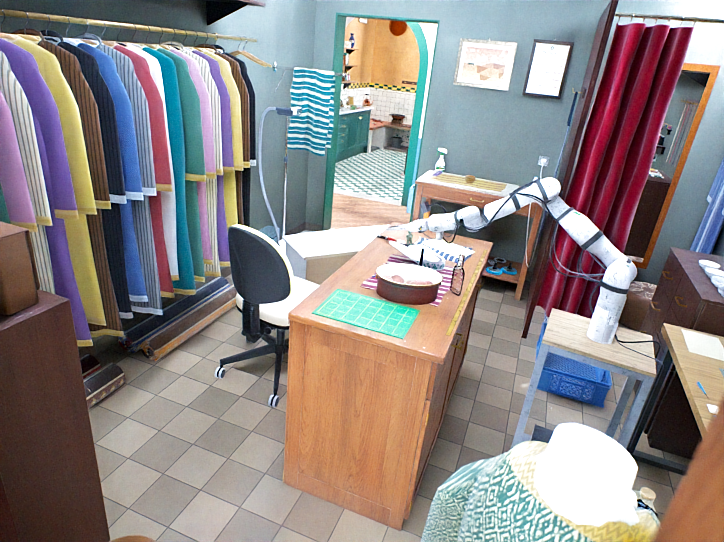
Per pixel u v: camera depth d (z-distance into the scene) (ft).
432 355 5.408
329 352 5.969
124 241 7.593
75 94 6.190
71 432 4.455
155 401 8.466
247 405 8.594
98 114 6.295
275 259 7.732
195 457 7.423
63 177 6.087
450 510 2.179
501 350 11.066
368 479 6.483
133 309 8.395
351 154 29.657
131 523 6.331
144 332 9.786
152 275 8.129
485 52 13.113
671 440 8.355
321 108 12.886
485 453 8.073
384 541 6.436
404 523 6.714
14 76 5.398
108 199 6.746
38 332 3.899
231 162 9.207
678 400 8.073
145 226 7.778
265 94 12.933
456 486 2.136
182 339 10.005
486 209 6.385
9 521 3.841
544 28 12.454
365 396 6.004
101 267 7.206
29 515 4.229
